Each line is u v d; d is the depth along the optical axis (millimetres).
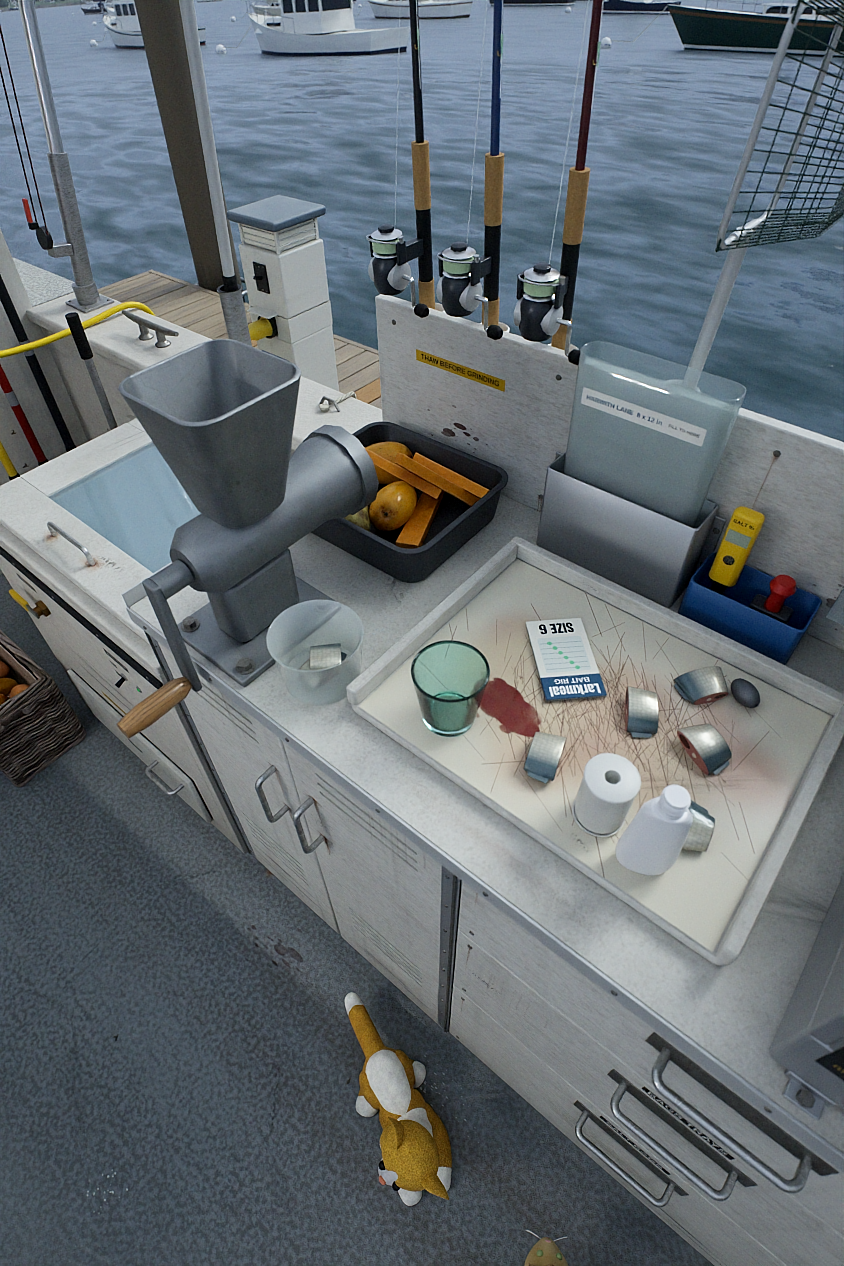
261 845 1421
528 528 1056
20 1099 1295
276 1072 1325
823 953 570
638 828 609
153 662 1121
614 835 688
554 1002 783
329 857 1084
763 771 734
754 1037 576
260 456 705
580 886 672
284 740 824
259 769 1045
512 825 718
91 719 1924
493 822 721
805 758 744
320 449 852
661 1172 916
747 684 784
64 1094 1301
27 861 1635
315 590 953
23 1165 1222
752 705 775
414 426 1158
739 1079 554
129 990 1433
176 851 1648
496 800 718
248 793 1201
